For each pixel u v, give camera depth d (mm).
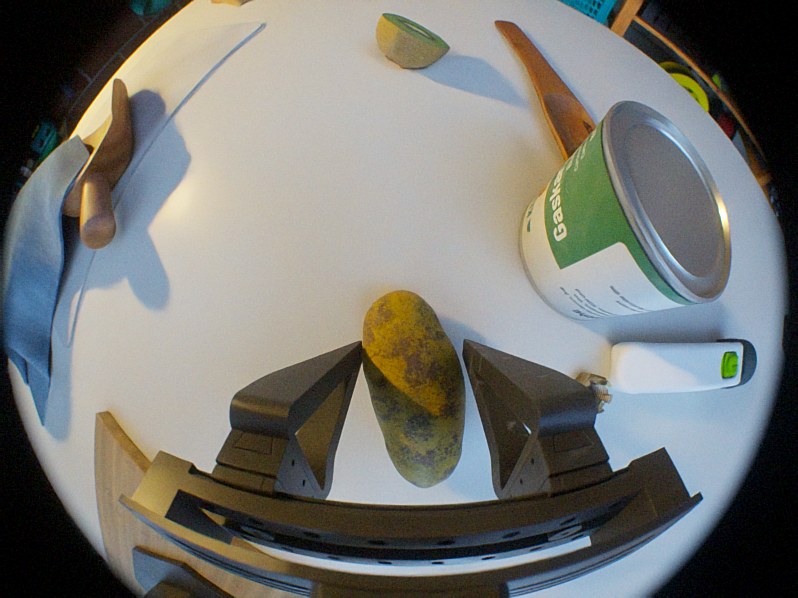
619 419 145
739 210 163
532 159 171
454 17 200
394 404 121
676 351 116
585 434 62
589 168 84
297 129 180
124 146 162
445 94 181
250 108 186
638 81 188
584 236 97
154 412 154
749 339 141
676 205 70
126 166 180
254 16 217
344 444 150
